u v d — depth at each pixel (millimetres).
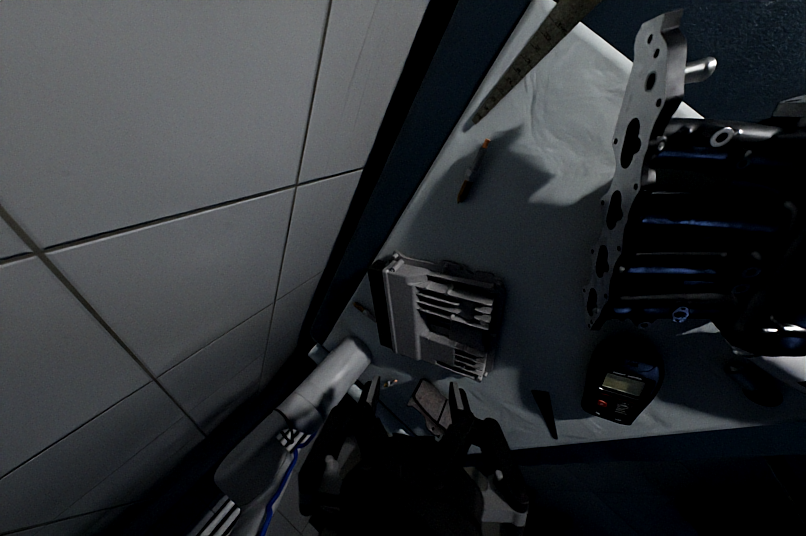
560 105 222
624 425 351
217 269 294
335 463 156
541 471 1649
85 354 232
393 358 569
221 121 183
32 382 209
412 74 329
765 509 1020
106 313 219
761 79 168
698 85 182
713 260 187
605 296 234
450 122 276
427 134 295
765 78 167
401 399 648
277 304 522
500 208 291
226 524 619
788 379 213
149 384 352
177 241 224
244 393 858
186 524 1428
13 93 108
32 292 165
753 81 170
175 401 460
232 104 181
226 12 144
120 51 123
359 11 208
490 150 267
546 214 270
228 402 772
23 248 146
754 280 178
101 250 180
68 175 139
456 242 342
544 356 361
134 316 246
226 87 170
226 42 153
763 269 172
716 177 198
